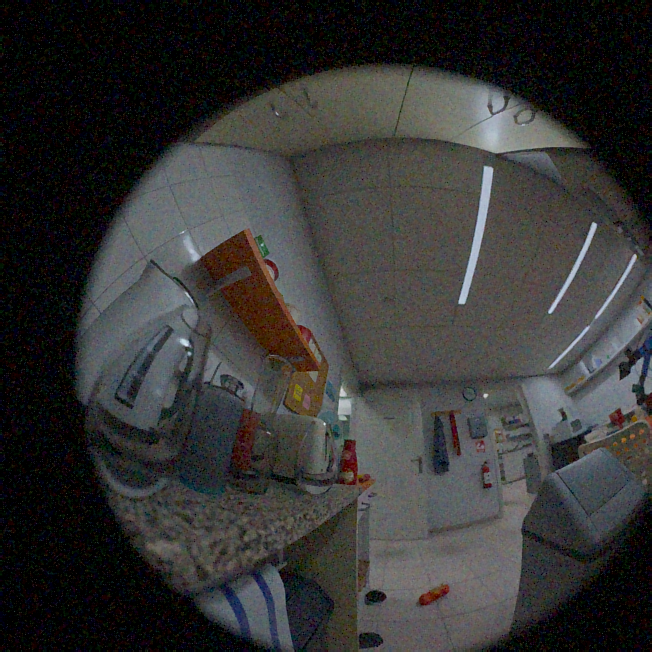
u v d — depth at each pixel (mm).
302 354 597
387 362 2189
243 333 451
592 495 132
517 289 1154
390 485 1704
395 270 1159
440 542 1112
